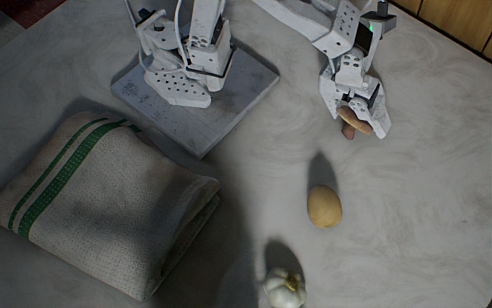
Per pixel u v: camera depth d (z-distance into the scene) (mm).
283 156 669
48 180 606
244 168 658
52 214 582
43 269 582
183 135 656
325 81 610
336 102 660
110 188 610
